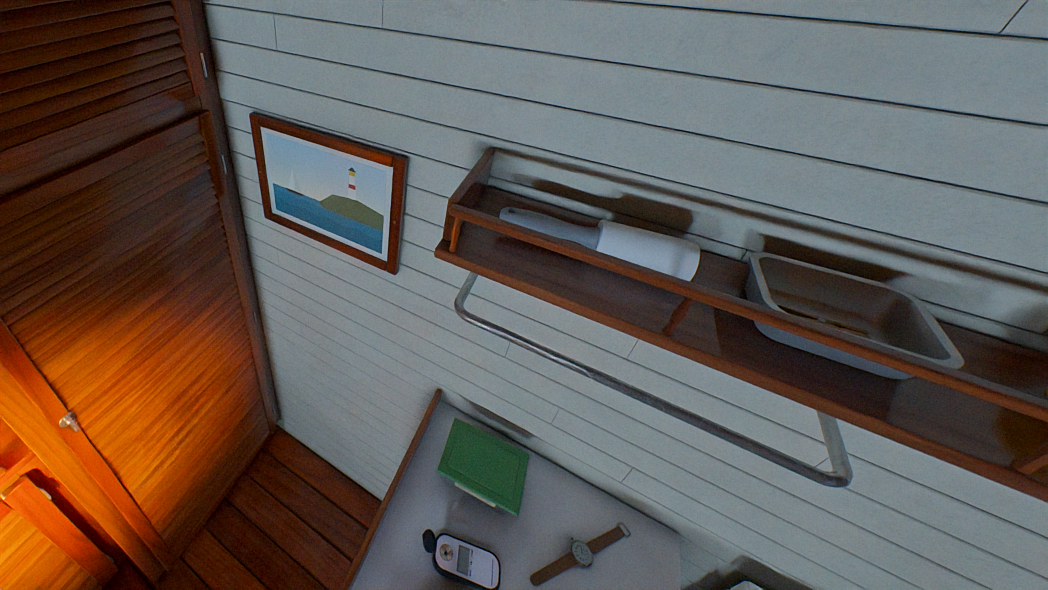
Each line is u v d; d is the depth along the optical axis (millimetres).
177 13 802
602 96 550
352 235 946
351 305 1101
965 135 399
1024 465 343
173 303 1030
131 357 966
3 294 695
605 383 594
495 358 899
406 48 668
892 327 444
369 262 947
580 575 794
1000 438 367
